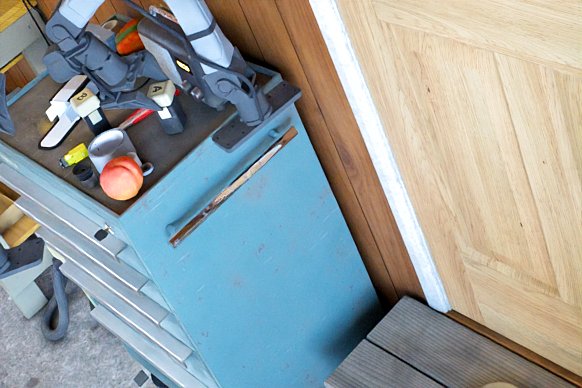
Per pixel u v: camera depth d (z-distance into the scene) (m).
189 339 2.305
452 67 1.780
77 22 2.000
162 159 2.168
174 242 2.093
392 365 2.377
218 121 2.192
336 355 2.604
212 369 2.343
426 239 2.280
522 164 1.831
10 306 3.654
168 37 2.194
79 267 2.523
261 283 2.362
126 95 2.124
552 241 1.901
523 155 1.788
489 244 2.093
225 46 2.033
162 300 2.245
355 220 2.493
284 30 2.129
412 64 1.871
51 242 2.618
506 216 1.972
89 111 2.250
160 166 2.153
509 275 2.110
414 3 1.733
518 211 1.928
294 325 2.474
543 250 1.967
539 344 2.209
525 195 1.885
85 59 2.059
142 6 2.605
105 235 2.141
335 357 2.604
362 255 2.603
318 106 2.243
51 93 2.538
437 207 2.145
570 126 1.657
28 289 3.528
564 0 1.460
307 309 2.486
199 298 2.255
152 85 2.185
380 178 2.213
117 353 3.286
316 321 2.519
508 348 2.299
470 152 1.917
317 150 2.392
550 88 1.621
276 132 2.229
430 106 1.915
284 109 2.133
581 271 1.895
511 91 1.693
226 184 2.157
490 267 2.146
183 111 2.219
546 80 1.612
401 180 2.182
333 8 1.927
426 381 2.310
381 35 1.873
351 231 2.555
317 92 2.203
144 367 3.199
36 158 2.351
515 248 2.026
